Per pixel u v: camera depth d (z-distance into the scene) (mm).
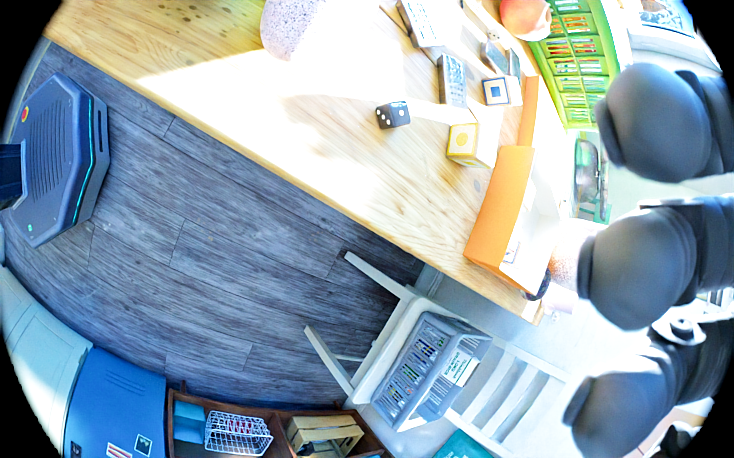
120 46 51
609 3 159
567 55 237
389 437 965
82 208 332
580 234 345
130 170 500
